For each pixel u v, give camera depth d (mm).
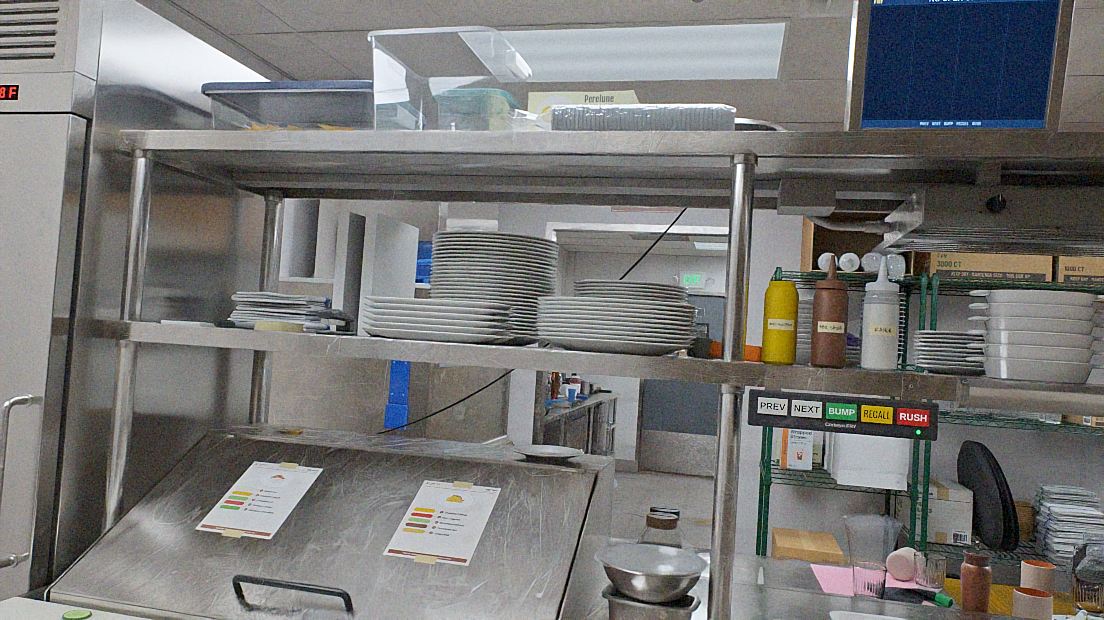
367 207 3552
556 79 3366
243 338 1608
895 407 1297
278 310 1948
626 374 1427
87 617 1387
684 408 9270
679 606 1466
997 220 1437
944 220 1458
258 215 2244
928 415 1281
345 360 3298
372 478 1704
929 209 1465
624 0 2559
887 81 1564
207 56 1995
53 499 1613
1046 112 1509
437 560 1476
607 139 1457
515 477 1678
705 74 3189
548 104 1630
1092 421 3401
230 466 1771
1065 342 1315
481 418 3911
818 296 1403
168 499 1681
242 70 2137
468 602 1382
